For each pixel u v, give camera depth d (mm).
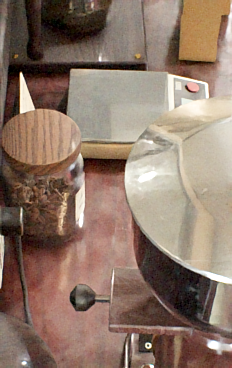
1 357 595
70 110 1255
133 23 1415
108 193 1210
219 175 644
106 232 1165
